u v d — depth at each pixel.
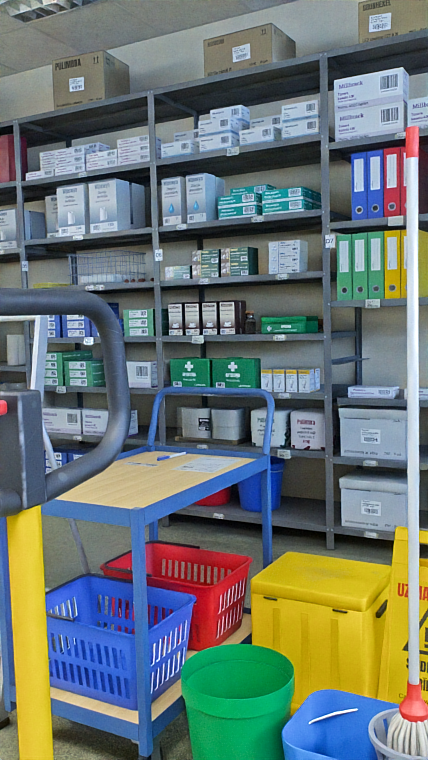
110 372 0.822
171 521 4.220
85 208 4.238
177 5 3.989
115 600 2.156
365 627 1.986
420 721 1.509
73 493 1.951
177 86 3.816
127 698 1.839
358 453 3.549
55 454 4.501
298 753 1.532
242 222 3.703
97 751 1.974
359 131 3.409
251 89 3.881
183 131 3.992
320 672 2.058
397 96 3.309
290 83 3.862
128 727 1.762
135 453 2.492
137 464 2.320
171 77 4.393
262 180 4.162
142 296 4.645
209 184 3.855
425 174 3.427
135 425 4.321
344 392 3.781
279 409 3.815
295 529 3.991
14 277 5.171
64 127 4.528
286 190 3.590
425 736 1.500
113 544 3.813
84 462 0.774
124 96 3.984
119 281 4.274
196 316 3.921
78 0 3.933
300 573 2.186
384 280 3.408
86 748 1.990
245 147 3.656
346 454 3.580
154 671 1.862
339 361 3.677
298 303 4.123
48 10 4.116
